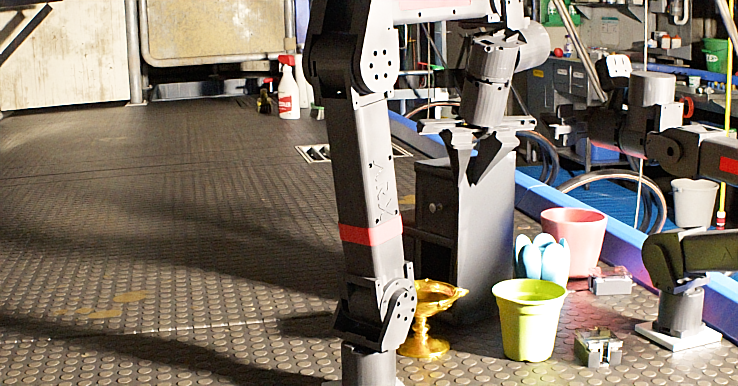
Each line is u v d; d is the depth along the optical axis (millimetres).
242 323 1250
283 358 1116
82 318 1282
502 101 1060
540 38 1066
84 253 1635
